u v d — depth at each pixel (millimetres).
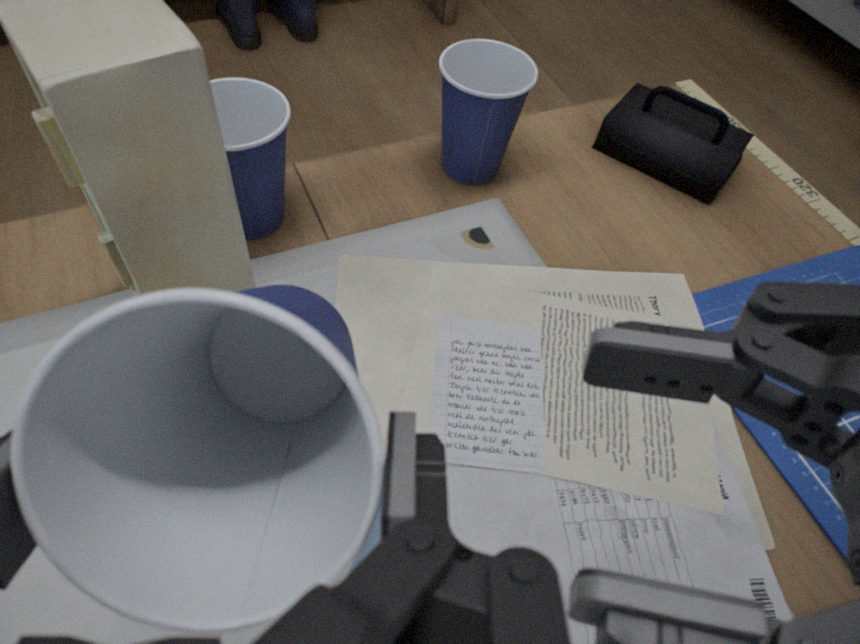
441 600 106
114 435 159
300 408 226
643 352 169
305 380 224
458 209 517
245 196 433
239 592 144
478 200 527
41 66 240
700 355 166
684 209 545
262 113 450
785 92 1840
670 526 366
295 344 221
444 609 106
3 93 1505
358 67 1714
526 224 515
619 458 389
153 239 315
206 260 348
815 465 400
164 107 268
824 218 555
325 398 226
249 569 151
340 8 1896
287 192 512
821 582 358
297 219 494
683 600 128
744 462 399
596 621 141
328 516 156
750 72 1891
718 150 542
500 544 352
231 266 364
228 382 223
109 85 247
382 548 108
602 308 465
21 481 127
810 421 166
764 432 412
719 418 416
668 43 1952
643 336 171
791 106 1796
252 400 224
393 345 428
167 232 317
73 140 254
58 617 312
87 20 262
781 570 360
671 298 475
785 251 524
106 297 429
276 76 1652
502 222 512
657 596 128
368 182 528
